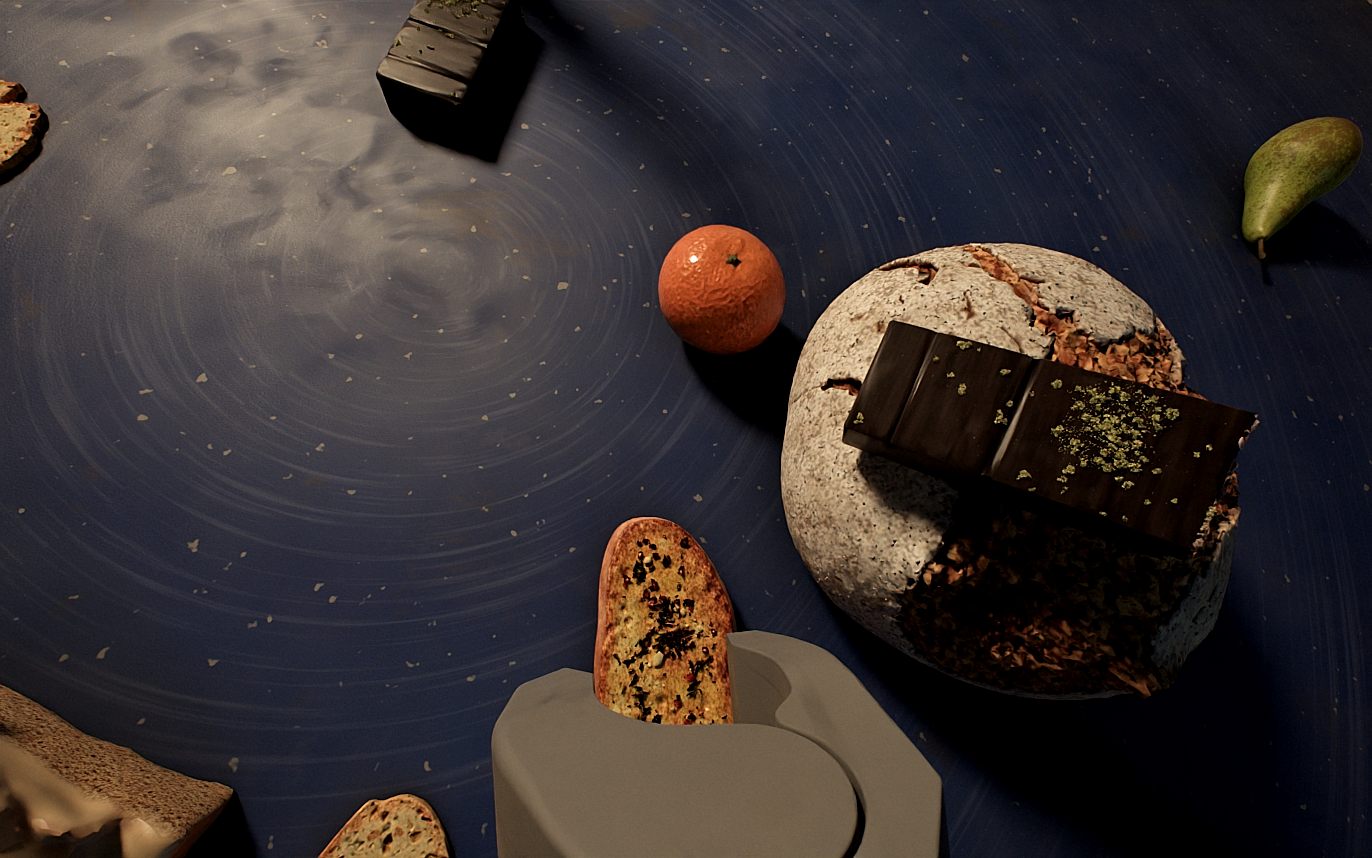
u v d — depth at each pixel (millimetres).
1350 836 276
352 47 313
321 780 204
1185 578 190
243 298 255
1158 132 437
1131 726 272
